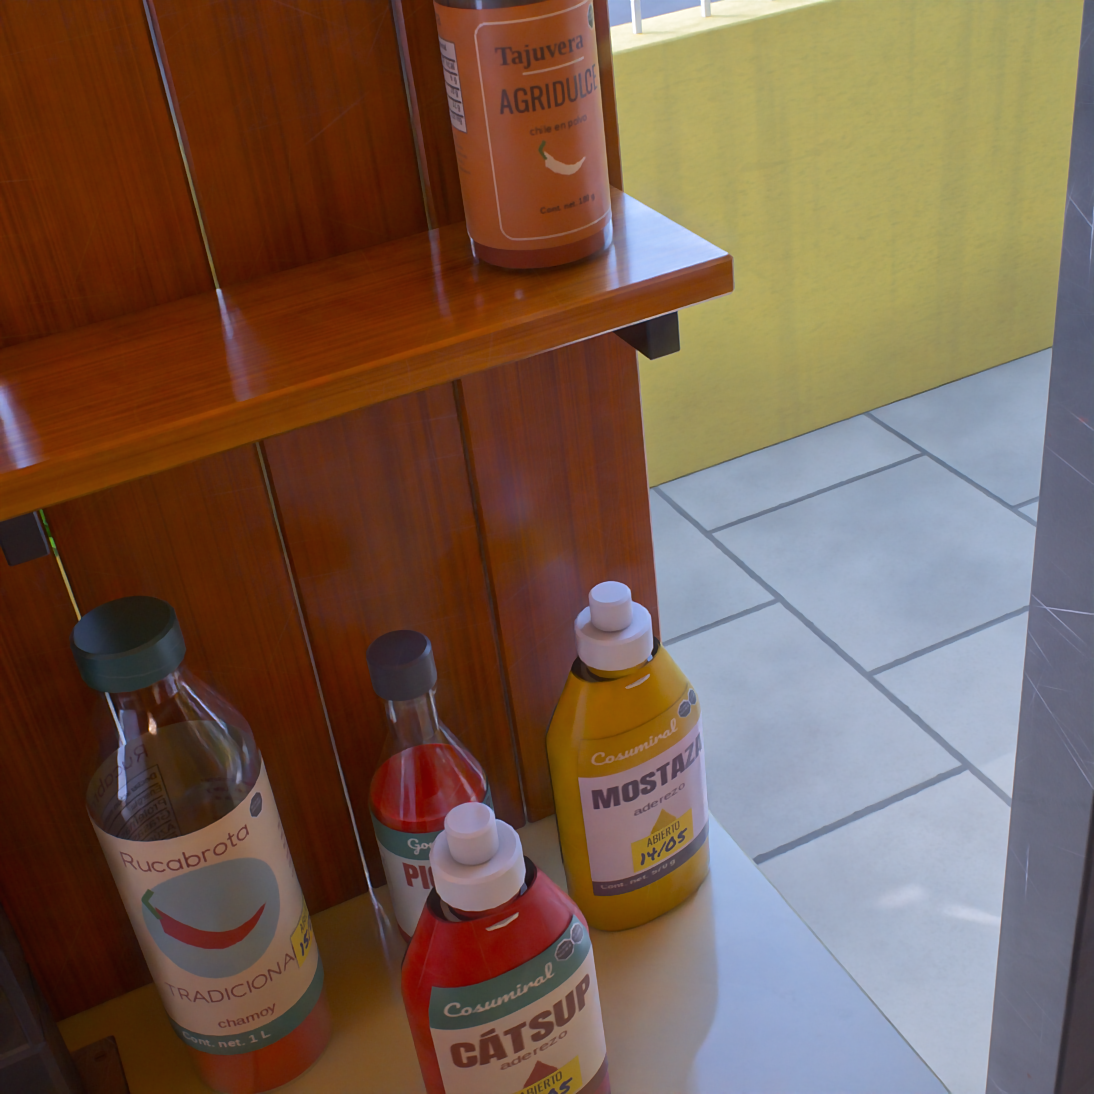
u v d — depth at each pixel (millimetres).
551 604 799
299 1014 720
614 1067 727
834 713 2274
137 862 641
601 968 779
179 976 683
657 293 594
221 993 687
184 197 609
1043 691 975
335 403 554
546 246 597
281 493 694
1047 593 936
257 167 616
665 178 2565
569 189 587
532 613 796
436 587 760
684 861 792
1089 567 889
